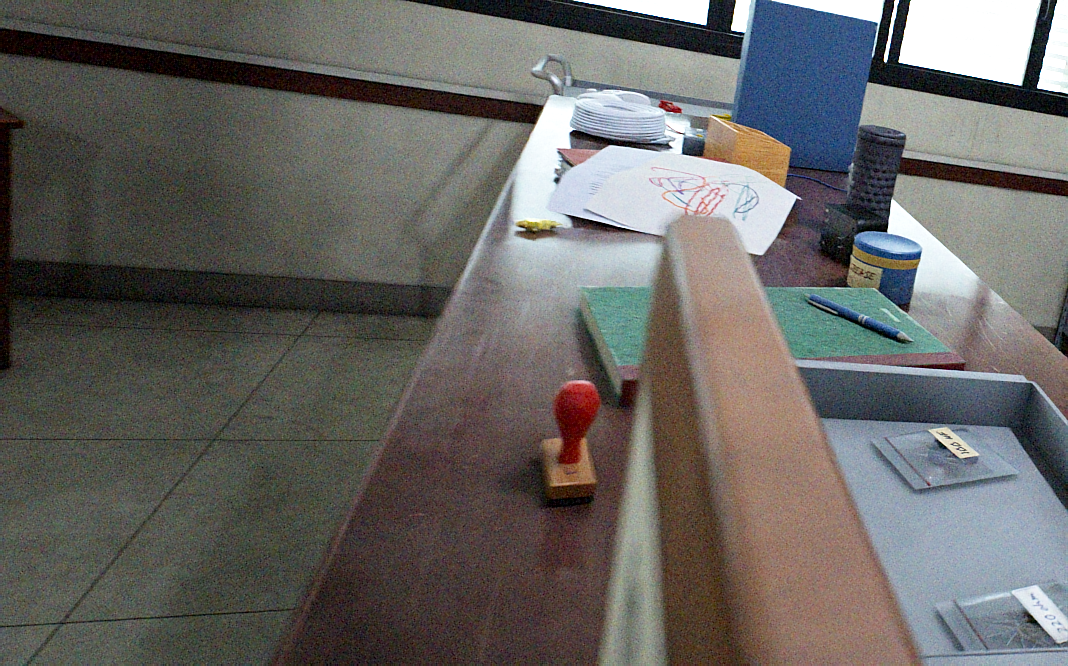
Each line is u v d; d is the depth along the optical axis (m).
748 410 0.105
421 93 2.636
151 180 2.462
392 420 0.613
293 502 1.833
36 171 2.367
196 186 2.503
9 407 1.940
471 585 0.472
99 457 1.843
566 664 0.433
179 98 2.438
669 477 0.121
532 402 0.669
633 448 0.181
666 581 0.111
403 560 0.479
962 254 3.458
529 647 0.439
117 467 1.825
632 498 0.164
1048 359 0.993
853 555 0.082
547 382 0.703
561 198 1.131
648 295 0.866
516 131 2.767
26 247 2.400
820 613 0.073
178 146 2.465
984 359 0.952
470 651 0.429
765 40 1.671
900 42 3.165
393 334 2.638
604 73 2.817
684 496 0.105
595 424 0.657
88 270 2.455
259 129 2.523
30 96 2.323
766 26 1.665
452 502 0.535
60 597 1.486
